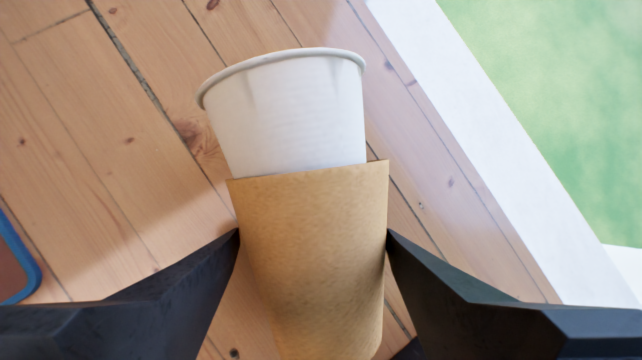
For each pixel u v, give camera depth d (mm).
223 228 160
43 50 153
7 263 137
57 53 154
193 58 167
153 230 154
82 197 150
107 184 152
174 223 156
